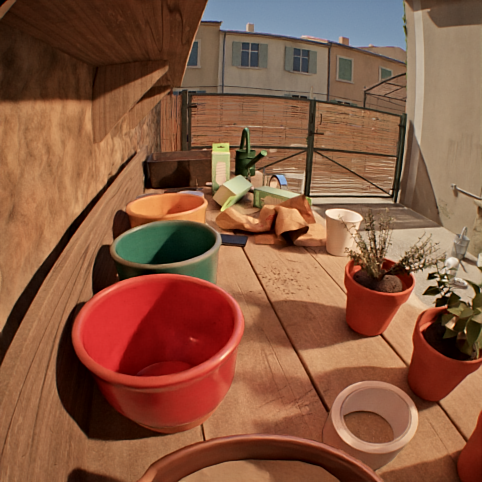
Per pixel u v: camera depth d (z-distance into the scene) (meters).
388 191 4.446
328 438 0.261
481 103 2.494
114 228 0.588
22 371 0.162
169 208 0.697
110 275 0.522
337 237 0.677
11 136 0.235
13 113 0.229
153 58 0.512
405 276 0.444
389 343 0.427
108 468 0.225
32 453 0.133
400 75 4.771
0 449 0.099
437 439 0.249
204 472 0.179
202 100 3.320
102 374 0.208
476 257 2.701
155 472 0.156
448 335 0.268
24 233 0.285
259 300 0.533
